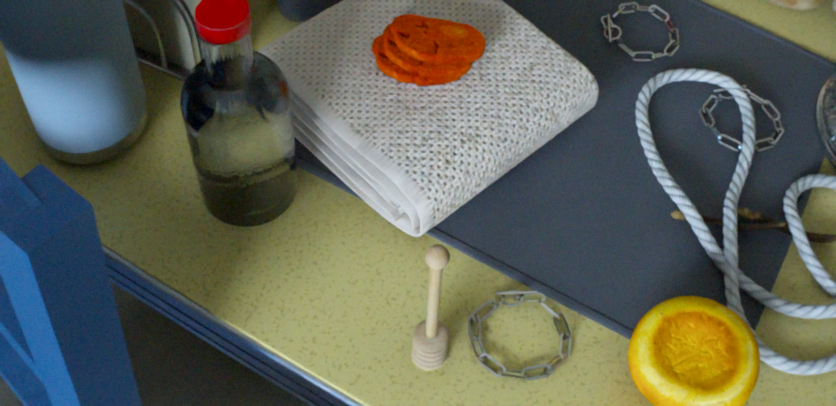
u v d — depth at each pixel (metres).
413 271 0.590
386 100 0.609
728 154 0.656
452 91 0.618
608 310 0.578
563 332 0.566
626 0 0.744
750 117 0.658
